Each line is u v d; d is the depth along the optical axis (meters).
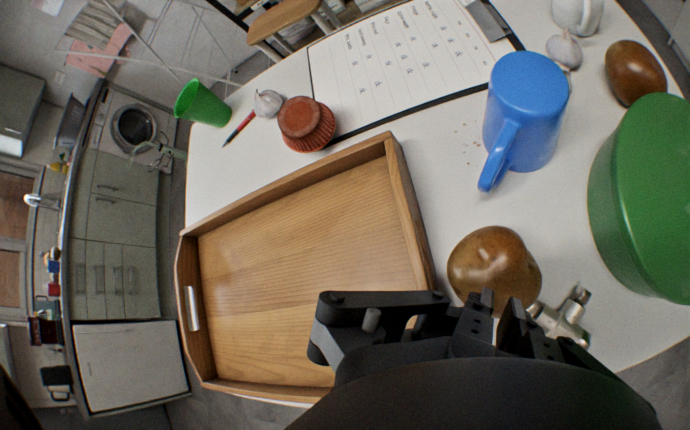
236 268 0.414
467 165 0.292
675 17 0.375
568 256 0.231
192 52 1.512
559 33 0.247
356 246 0.328
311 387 0.324
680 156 0.115
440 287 0.288
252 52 1.705
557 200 0.243
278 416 1.217
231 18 1.003
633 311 0.184
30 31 0.489
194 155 0.540
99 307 1.165
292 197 0.380
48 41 0.691
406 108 0.328
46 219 1.173
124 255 1.435
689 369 0.403
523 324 0.097
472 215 0.283
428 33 0.328
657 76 0.135
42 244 1.112
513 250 0.200
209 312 0.435
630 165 0.144
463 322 0.079
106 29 0.738
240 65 1.786
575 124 0.238
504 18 0.284
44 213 1.158
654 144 0.131
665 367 0.489
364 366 0.058
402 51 0.342
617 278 0.195
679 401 0.384
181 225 1.797
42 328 0.852
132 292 1.426
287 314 0.359
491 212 0.275
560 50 0.218
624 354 0.180
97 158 1.317
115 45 1.063
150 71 1.507
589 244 0.221
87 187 1.231
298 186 0.363
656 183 0.130
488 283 0.207
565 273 0.230
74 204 1.126
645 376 0.537
